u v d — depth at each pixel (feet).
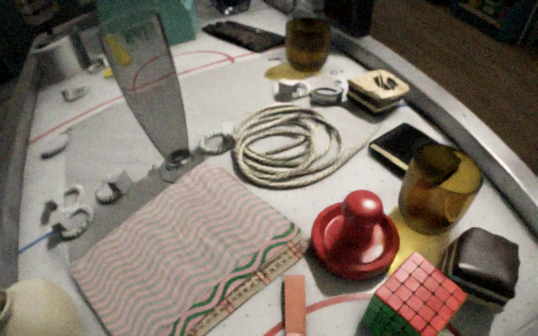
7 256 1.003
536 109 5.647
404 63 1.406
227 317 1.002
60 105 1.482
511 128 5.217
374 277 1.049
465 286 0.926
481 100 5.514
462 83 5.729
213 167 1.188
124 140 1.302
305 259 1.075
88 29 2.018
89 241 1.096
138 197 1.167
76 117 1.412
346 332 0.994
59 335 0.767
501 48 6.910
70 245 1.092
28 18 3.877
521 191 1.115
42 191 1.207
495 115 5.338
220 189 1.147
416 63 5.931
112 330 0.955
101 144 1.300
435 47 6.402
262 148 1.259
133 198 1.166
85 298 1.017
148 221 1.096
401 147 1.220
